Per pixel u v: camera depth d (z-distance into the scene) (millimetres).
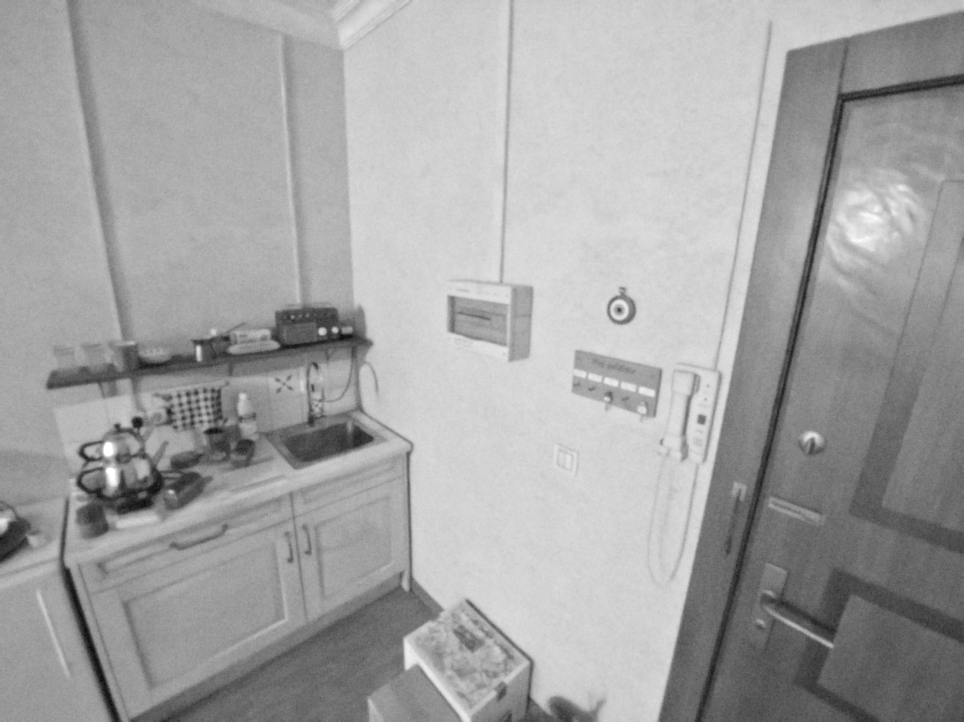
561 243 1184
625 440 1130
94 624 1278
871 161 682
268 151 1793
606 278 1096
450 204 1515
